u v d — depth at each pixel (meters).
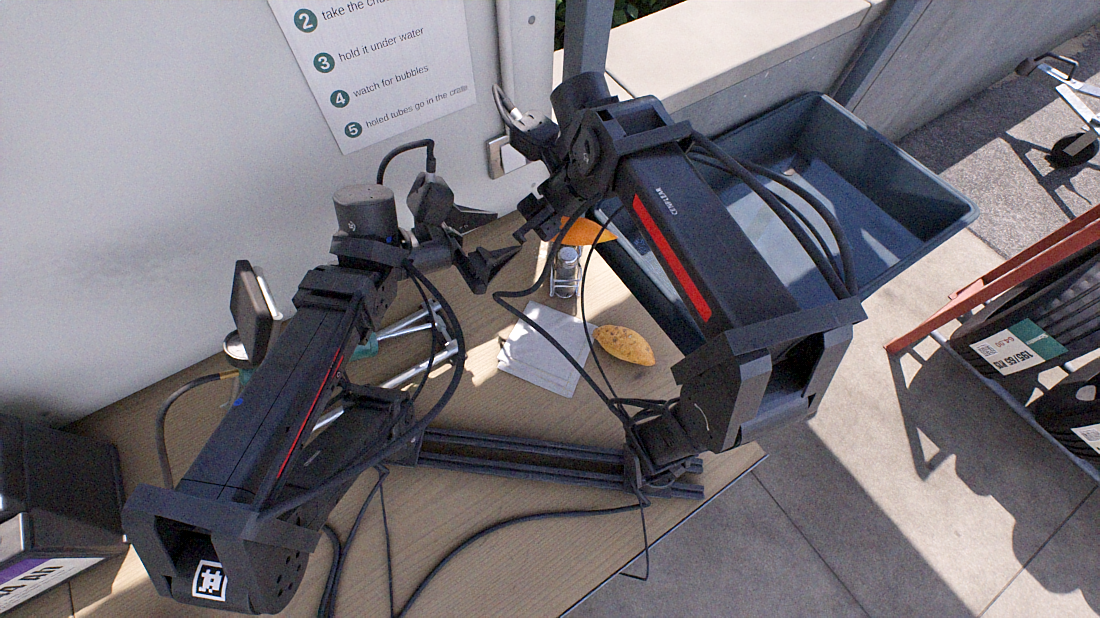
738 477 0.705
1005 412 1.690
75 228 0.512
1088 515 1.528
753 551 1.460
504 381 0.771
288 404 0.364
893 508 1.527
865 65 1.298
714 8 1.131
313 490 0.312
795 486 1.554
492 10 0.587
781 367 0.339
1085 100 2.541
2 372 0.595
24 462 0.562
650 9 1.517
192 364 0.772
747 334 0.279
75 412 0.712
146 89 0.452
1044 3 1.960
